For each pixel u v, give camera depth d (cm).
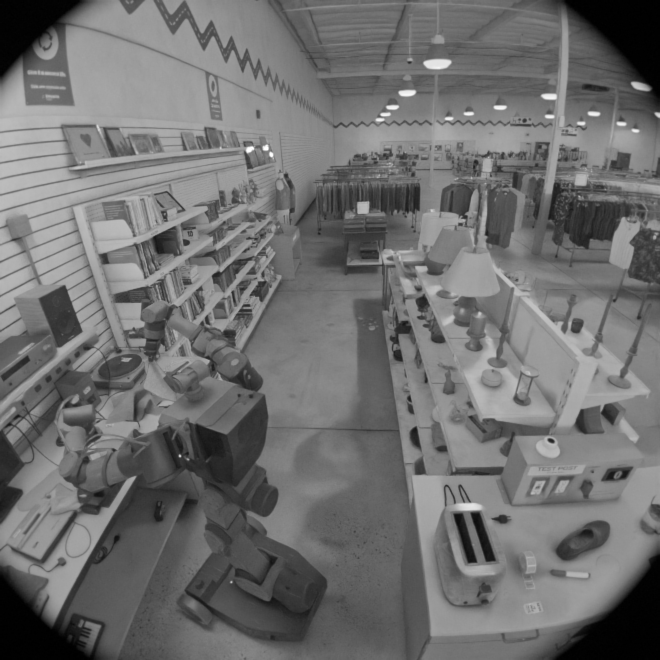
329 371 361.6
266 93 653.7
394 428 286.1
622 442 120.1
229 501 126.7
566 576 101.4
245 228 450.8
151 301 230.3
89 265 215.9
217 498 124.6
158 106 289.1
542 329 148.6
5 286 155.2
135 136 254.2
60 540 119.8
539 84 1715.2
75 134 192.9
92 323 219.3
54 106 177.4
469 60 1328.6
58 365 154.2
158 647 151.1
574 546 108.1
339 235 883.6
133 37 241.7
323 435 283.0
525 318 165.0
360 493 233.8
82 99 199.3
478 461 151.3
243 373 127.8
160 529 196.4
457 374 208.6
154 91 280.7
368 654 149.4
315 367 369.2
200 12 351.4
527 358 162.8
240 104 506.1
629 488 127.0
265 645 154.7
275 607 157.7
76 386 178.2
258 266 487.9
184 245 295.3
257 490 123.9
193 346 146.6
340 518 218.0
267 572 164.2
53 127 178.7
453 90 2297.5
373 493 233.2
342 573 186.8
